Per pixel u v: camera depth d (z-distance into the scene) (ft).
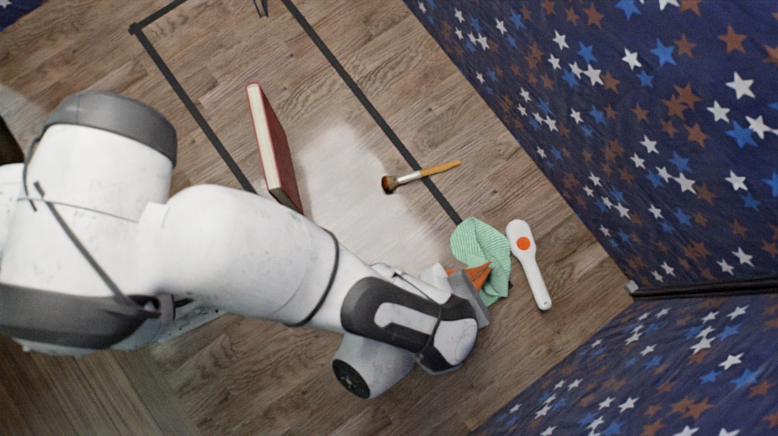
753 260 2.284
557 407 2.720
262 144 2.824
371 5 3.841
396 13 3.830
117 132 1.342
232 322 3.437
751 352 1.914
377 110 3.698
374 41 3.790
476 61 3.428
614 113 2.502
